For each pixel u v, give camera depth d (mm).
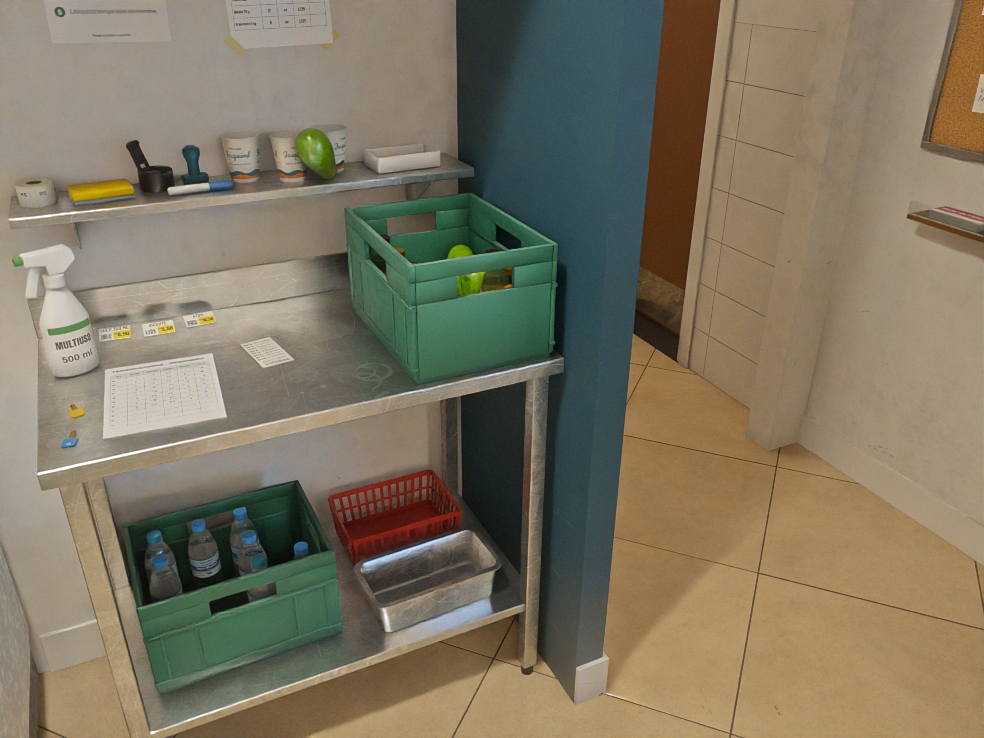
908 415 2606
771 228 2982
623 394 1643
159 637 1654
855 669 2103
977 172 2247
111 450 1350
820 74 2471
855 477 2838
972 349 2363
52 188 1547
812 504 2723
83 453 1342
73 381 1561
